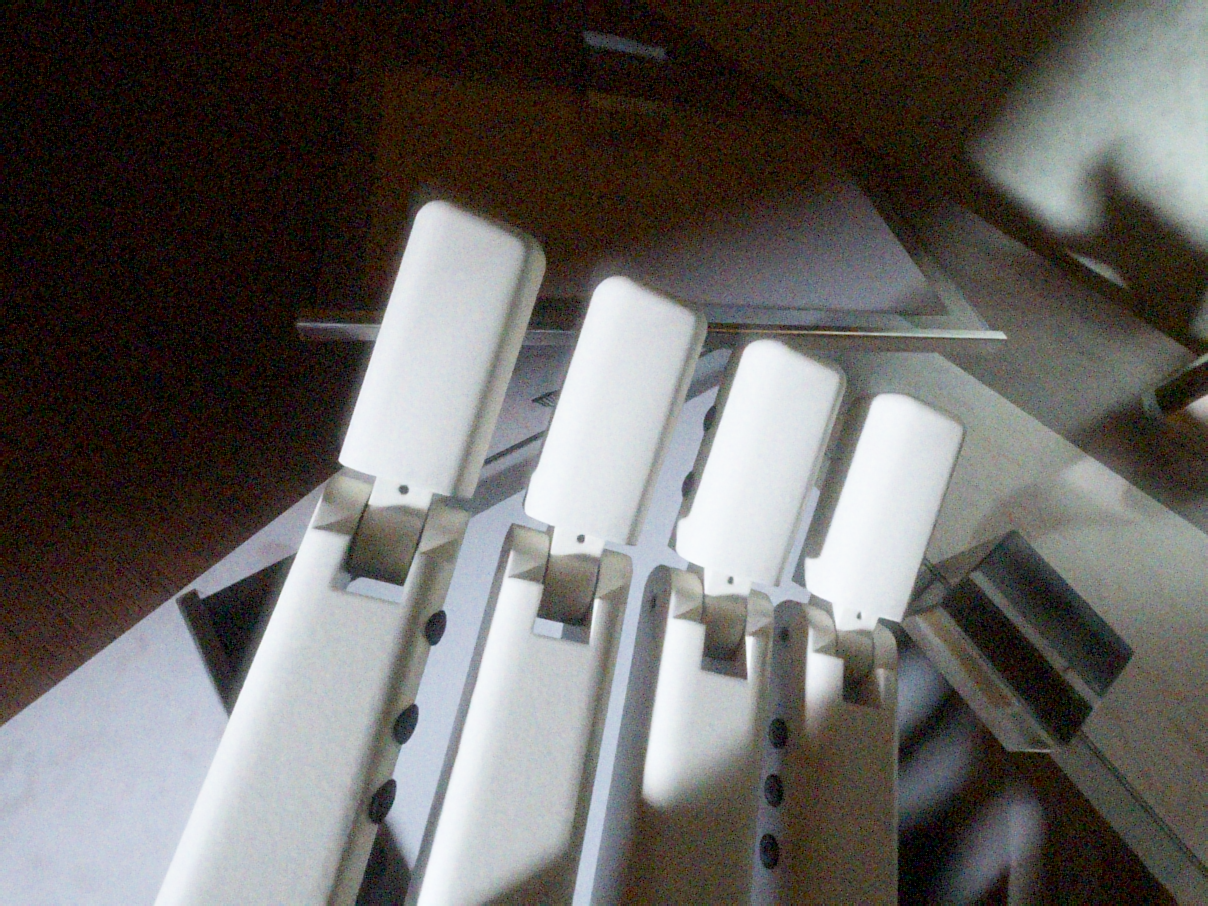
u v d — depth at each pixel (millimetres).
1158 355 235
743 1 282
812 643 70
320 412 119
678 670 62
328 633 51
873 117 282
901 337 140
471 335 55
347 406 121
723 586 68
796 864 62
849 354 173
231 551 100
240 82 167
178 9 177
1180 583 160
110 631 90
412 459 55
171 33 170
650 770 59
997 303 221
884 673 71
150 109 151
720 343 130
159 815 78
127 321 118
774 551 66
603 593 62
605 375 59
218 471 107
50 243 122
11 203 125
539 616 63
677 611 65
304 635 50
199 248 132
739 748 61
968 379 184
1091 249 267
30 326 112
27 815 74
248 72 170
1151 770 125
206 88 161
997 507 156
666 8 303
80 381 109
